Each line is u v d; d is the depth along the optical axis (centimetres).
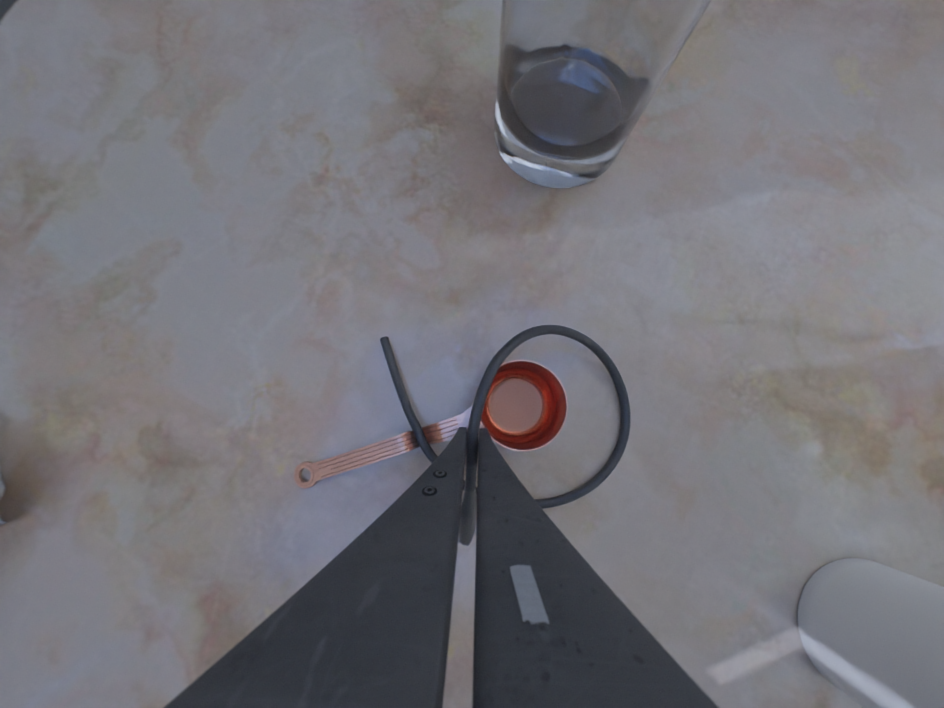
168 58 21.3
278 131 20.5
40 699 16.6
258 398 18.4
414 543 7.5
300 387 18.5
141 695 16.6
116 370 18.7
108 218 19.9
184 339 18.9
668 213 19.5
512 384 18.2
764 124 20.2
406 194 19.9
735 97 20.4
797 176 19.7
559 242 19.4
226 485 17.8
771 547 17.1
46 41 21.6
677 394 18.1
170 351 18.8
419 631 5.6
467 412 15.6
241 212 19.9
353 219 19.7
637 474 17.6
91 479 18.0
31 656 16.9
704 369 18.3
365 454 16.9
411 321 18.9
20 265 19.6
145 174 20.3
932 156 19.7
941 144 19.8
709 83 20.6
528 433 17.7
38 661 16.8
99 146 20.5
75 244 19.7
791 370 18.2
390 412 18.2
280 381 18.5
